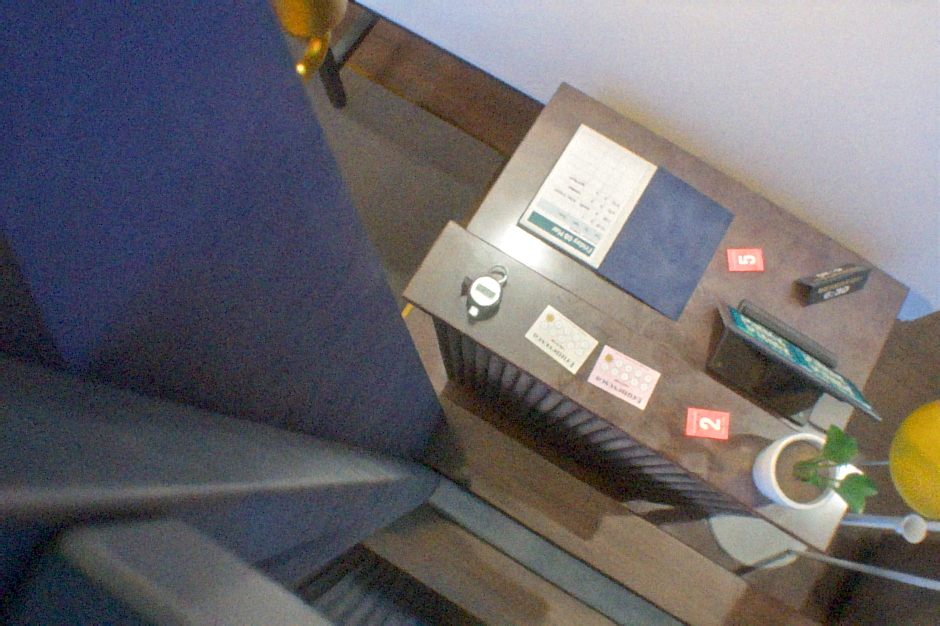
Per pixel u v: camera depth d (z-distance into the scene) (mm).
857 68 905
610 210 1162
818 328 1137
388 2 1462
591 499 1424
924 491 1200
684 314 1141
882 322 1140
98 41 129
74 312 169
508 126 2267
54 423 127
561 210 1161
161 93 155
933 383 2104
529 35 1288
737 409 989
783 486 899
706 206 1173
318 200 271
